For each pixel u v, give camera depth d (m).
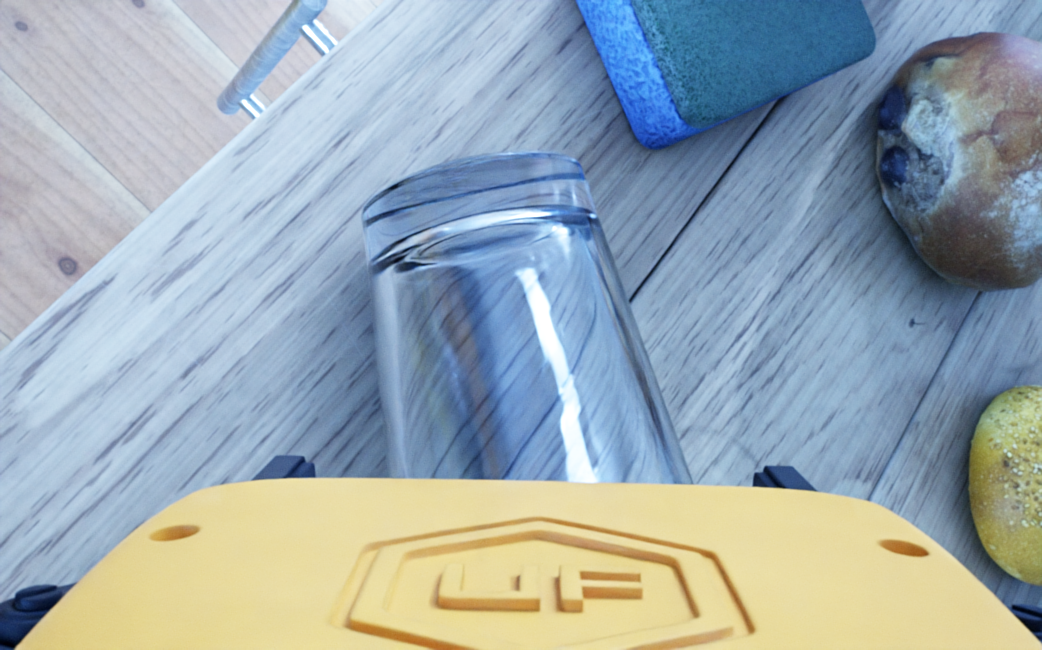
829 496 0.140
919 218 0.396
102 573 0.110
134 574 0.109
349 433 0.291
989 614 0.104
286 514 0.126
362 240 0.301
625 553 0.115
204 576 0.106
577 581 0.104
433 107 0.319
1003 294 0.442
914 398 0.406
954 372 0.420
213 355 0.275
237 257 0.282
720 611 0.098
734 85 0.339
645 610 0.100
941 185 0.385
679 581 0.108
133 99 1.149
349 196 0.301
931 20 0.446
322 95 0.302
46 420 0.253
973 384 0.424
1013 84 0.380
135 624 0.095
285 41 0.466
